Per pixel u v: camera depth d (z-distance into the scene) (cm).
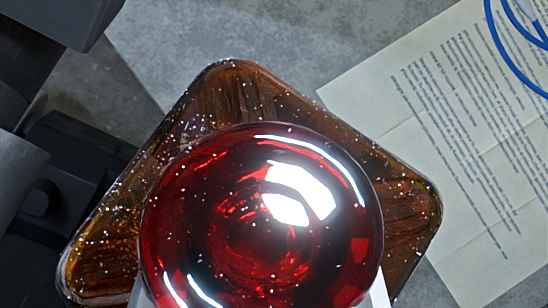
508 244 63.3
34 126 108.5
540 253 64.2
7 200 28.6
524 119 61.7
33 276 113.1
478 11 59.2
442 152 60.4
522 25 60.3
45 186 105.4
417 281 61.8
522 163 62.3
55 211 108.3
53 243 111.0
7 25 29.4
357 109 58.0
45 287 113.8
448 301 62.8
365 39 57.3
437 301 62.5
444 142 60.3
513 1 59.8
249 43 55.2
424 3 58.0
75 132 113.7
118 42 52.9
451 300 62.8
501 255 63.3
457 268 62.4
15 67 30.2
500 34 59.9
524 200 62.9
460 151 60.8
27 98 31.7
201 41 54.3
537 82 61.4
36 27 23.3
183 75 54.4
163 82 54.1
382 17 57.4
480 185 61.7
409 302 61.9
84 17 22.8
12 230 109.9
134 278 17.1
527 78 60.7
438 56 59.0
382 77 58.1
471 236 62.3
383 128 58.8
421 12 58.1
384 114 58.6
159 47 53.7
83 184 108.6
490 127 61.1
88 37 23.4
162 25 53.5
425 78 59.0
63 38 23.5
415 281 61.7
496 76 60.5
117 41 52.9
